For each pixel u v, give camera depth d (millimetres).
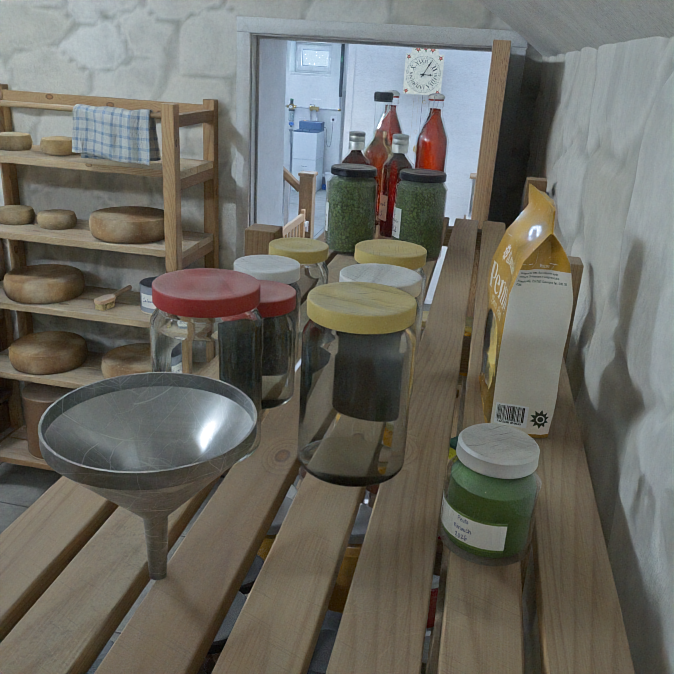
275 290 654
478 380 749
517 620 426
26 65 2767
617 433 640
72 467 356
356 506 532
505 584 455
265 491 537
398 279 657
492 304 685
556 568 473
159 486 356
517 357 610
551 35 1501
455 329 890
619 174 789
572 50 1426
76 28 2685
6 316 3138
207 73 2636
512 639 412
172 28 2606
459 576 460
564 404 708
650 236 578
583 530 514
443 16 2400
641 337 566
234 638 401
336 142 10406
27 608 430
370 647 400
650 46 701
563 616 432
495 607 435
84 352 2940
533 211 660
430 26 2403
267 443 603
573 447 627
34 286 2696
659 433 495
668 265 519
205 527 492
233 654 390
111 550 465
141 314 2695
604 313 772
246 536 486
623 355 670
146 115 2320
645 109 701
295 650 395
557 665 396
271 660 388
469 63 5077
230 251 2859
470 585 453
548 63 2151
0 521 2852
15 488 3066
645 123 704
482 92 5124
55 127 2830
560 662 398
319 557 470
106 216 2579
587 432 746
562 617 431
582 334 870
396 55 5160
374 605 431
